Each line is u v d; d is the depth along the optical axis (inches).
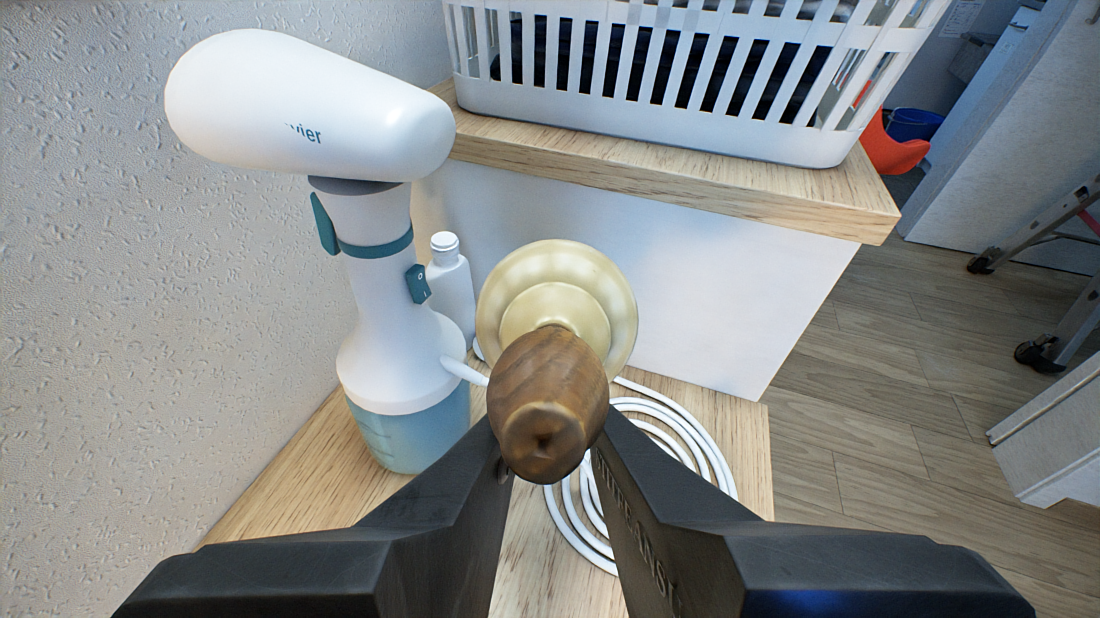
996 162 72.96
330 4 11.76
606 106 13.36
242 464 13.05
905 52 10.66
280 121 7.07
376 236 9.02
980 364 61.19
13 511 8.16
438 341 11.82
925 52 117.21
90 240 8.15
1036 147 70.19
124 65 7.97
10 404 7.72
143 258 9.05
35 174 7.25
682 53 11.80
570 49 12.56
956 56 111.91
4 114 6.74
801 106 11.85
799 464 48.18
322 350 15.16
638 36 12.55
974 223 79.35
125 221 8.59
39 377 8.00
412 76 15.91
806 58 11.08
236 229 10.84
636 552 3.18
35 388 7.98
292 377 14.10
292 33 10.91
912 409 54.69
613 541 3.85
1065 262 78.66
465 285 15.76
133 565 10.68
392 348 10.97
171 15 8.45
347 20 12.43
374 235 8.99
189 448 11.23
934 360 61.29
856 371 58.95
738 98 12.89
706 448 14.93
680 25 11.39
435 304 15.45
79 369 8.53
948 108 122.79
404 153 7.14
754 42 12.46
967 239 81.29
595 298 6.74
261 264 11.82
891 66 10.84
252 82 7.17
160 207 9.10
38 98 7.05
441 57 17.34
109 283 8.61
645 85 12.62
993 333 66.19
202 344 10.79
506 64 13.39
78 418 8.74
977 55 103.55
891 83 11.50
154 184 8.89
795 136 12.36
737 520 2.65
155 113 8.60
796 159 12.77
